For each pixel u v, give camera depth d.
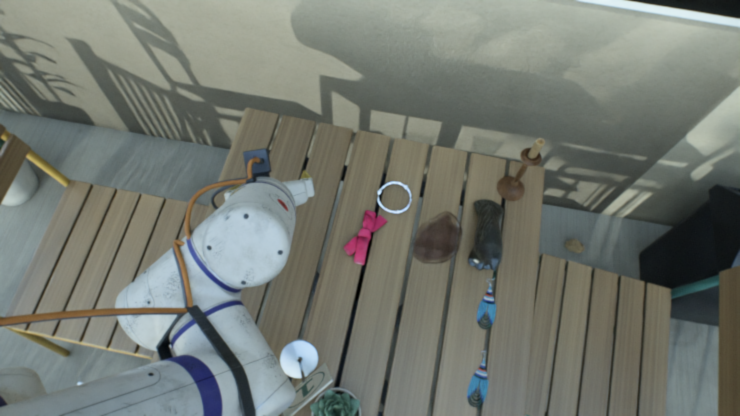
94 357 1.648
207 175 1.929
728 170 1.540
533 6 1.136
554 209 1.917
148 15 1.382
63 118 1.989
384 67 1.403
